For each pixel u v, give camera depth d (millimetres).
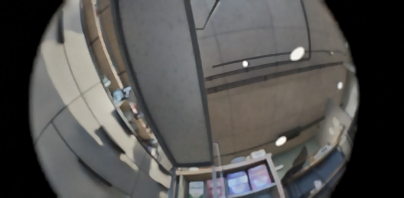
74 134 265
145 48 397
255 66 2337
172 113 554
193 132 615
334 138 2071
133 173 526
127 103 1176
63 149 191
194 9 1826
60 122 208
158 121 584
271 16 1702
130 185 463
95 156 336
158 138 620
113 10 278
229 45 2200
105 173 351
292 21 1620
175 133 625
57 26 126
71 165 201
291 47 2001
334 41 1286
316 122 3085
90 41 779
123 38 369
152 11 320
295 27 1685
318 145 3235
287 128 3428
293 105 2893
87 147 311
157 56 415
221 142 3741
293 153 3883
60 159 160
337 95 2436
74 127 273
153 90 493
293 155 3802
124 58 393
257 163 939
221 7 1768
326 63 1915
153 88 488
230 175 958
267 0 1493
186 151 710
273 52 2160
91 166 295
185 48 399
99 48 837
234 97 2846
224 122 3277
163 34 370
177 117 565
